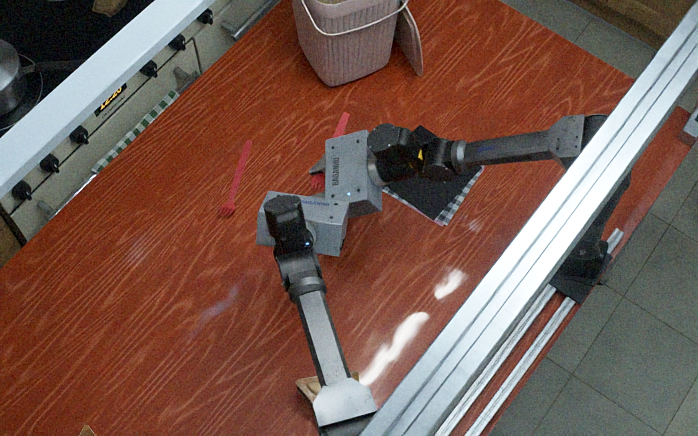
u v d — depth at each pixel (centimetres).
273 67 201.2
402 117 195.0
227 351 171.0
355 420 119.3
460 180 187.5
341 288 176.9
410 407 66.7
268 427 164.4
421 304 175.3
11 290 176.8
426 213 184.0
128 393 167.2
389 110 195.8
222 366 169.7
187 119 195.0
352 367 169.5
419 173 156.9
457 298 175.8
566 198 73.8
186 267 179.0
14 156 73.8
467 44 204.1
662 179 187.9
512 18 207.6
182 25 81.1
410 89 198.4
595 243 159.9
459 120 194.6
